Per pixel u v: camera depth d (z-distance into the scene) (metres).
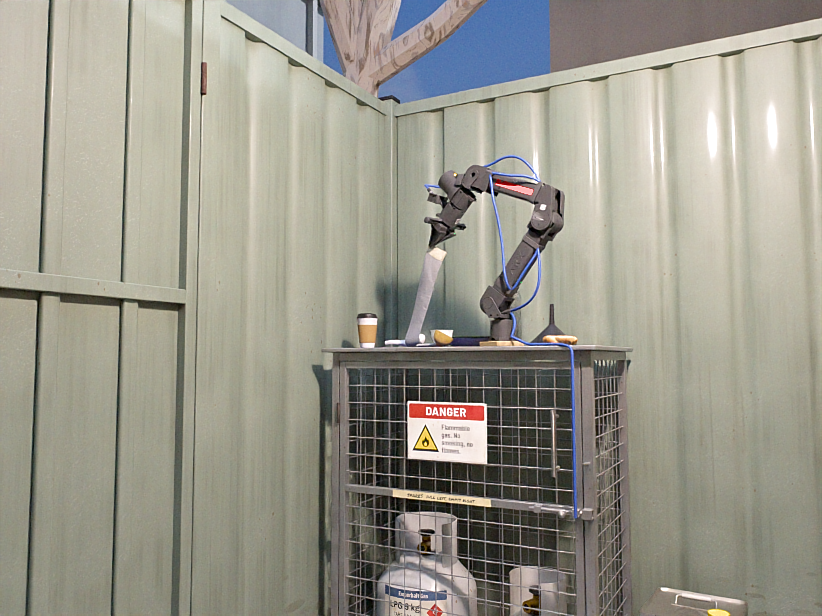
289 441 2.060
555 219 1.794
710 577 1.996
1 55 1.310
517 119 2.372
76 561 1.407
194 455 1.665
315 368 2.151
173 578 1.619
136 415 1.550
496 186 1.890
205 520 1.685
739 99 2.062
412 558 2.104
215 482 1.759
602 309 2.214
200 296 1.699
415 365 1.959
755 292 1.988
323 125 2.239
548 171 2.330
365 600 2.182
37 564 1.320
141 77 1.581
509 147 2.380
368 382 2.421
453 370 2.426
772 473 1.938
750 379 1.999
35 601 1.313
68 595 1.389
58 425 1.384
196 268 1.691
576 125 2.272
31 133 1.357
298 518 2.052
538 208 1.795
